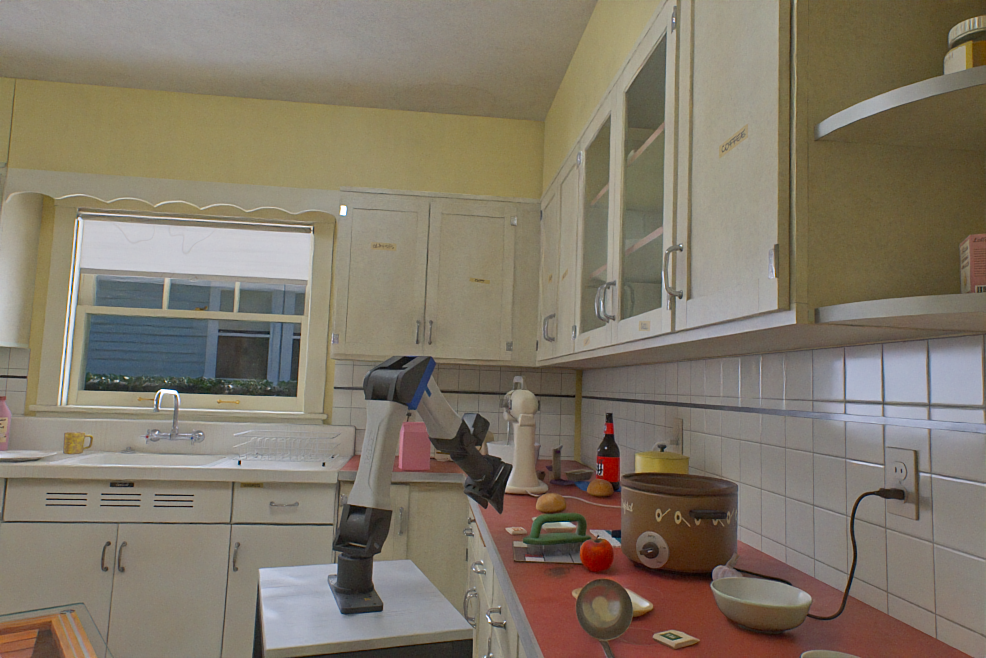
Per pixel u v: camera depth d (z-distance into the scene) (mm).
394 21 2454
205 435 3230
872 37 998
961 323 894
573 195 2443
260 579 1258
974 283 854
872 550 1204
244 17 2471
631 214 2323
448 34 2529
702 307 1225
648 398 2431
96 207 3319
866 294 963
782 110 989
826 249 963
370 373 1286
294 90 3070
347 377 3386
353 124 3207
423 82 2936
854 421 1265
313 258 3406
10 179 3027
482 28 2478
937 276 976
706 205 1248
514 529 1672
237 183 3129
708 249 1229
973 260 857
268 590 1194
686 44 1368
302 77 2935
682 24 1397
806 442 1421
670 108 1443
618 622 1003
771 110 1007
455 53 2671
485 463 1536
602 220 2311
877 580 1188
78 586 2612
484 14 2386
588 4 2302
